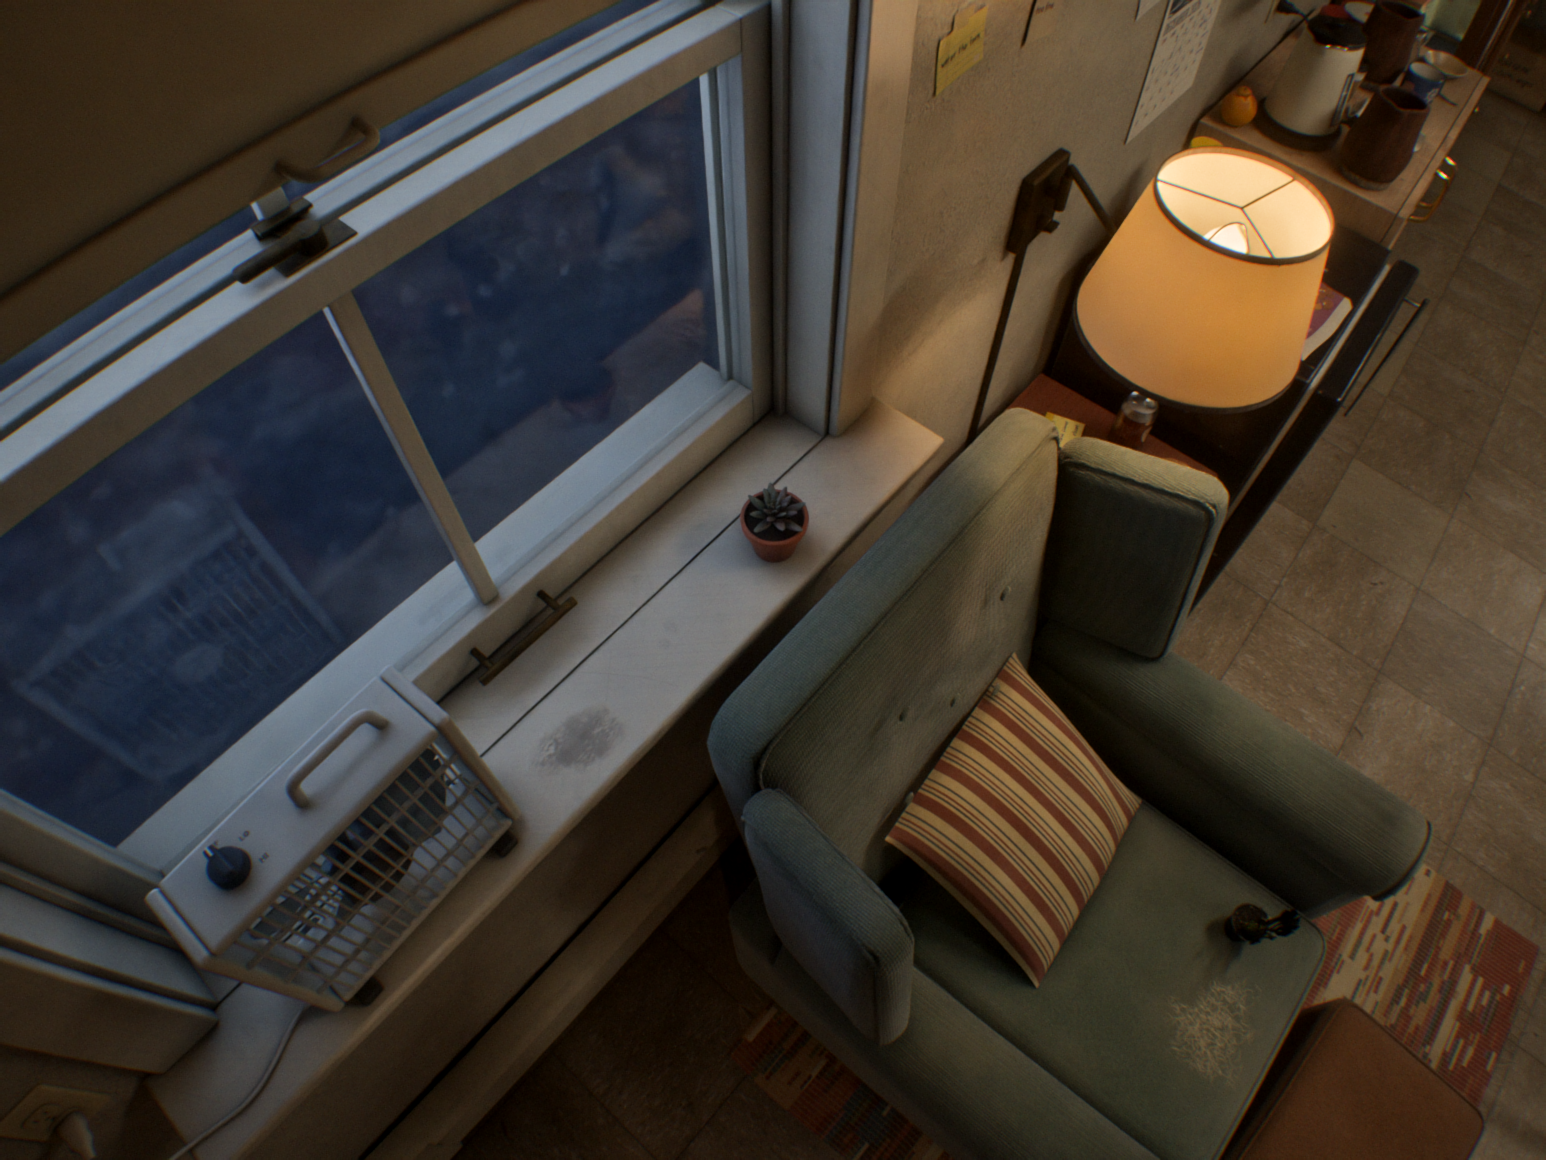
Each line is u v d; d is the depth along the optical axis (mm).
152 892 655
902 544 1078
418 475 824
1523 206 3148
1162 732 1416
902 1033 1145
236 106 446
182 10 398
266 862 669
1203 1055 1293
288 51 451
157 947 831
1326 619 2191
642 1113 1634
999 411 1889
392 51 497
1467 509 2372
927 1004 1169
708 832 1714
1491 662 2118
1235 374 958
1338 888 1345
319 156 492
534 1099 1645
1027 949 1325
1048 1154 1060
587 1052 1692
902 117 904
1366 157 1633
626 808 1470
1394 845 1258
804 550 1144
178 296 599
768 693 974
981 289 1404
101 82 388
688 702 1037
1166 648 1388
